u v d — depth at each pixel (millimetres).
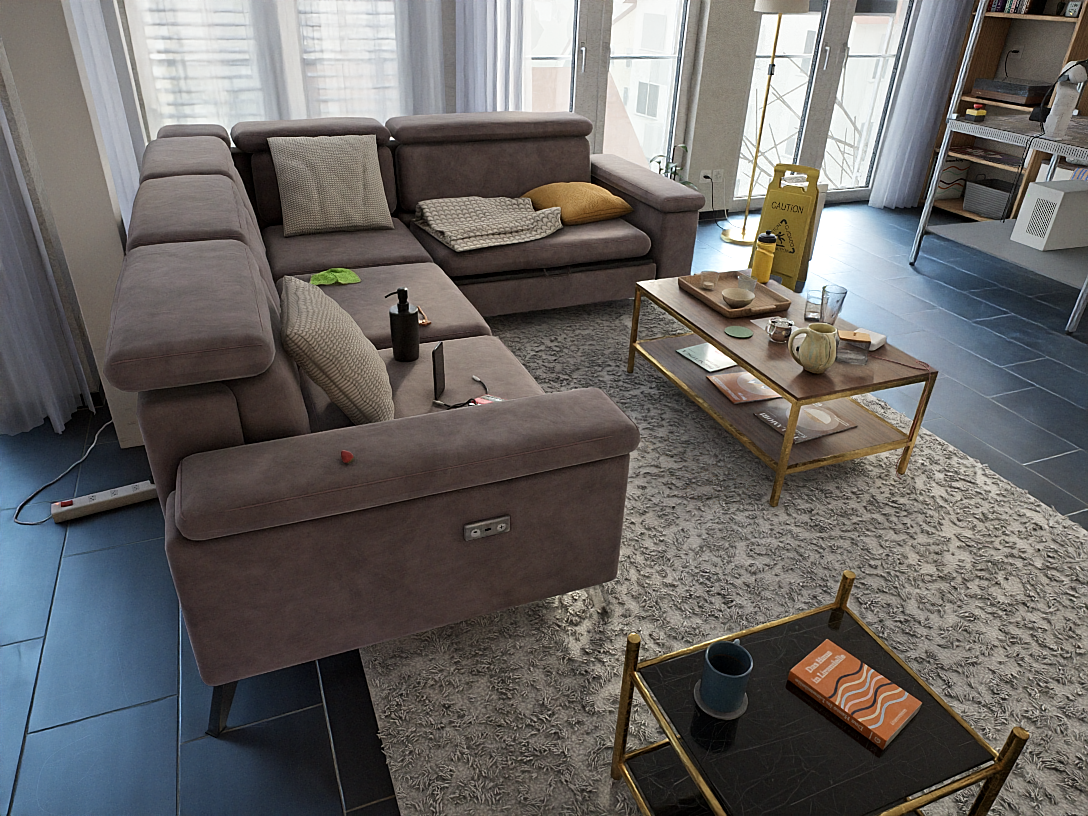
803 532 2318
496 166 3777
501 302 3363
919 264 4596
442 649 1871
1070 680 1847
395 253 3147
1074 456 2757
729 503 2435
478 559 1701
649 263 3581
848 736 1310
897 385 2362
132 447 2626
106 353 1476
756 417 2634
